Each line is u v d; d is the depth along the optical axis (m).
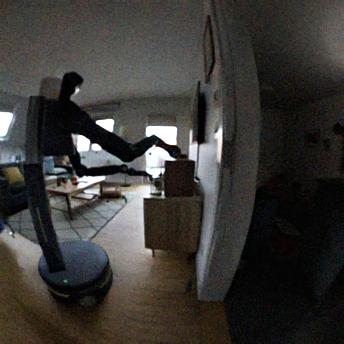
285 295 0.622
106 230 1.651
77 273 0.646
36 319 0.319
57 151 0.582
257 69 1.789
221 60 0.568
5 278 0.455
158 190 1.314
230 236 0.659
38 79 1.812
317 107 2.090
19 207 1.716
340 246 0.398
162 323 0.577
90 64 1.858
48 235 0.596
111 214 2.096
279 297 0.627
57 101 0.521
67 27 0.873
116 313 0.609
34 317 0.323
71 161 0.864
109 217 1.989
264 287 0.773
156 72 2.393
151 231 1.165
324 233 0.561
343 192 0.458
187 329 0.530
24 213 1.567
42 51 1.107
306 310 0.399
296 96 2.280
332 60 0.750
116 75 2.413
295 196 1.665
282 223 1.288
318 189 0.677
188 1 0.763
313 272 0.543
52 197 2.485
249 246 1.027
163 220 1.142
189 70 2.275
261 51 1.310
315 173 2.356
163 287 0.892
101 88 2.969
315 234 0.641
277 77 1.834
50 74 1.803
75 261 0.744
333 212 0.518
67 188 1.786
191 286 0.903
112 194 2.771
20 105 2.336
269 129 3.695
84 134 0.540
